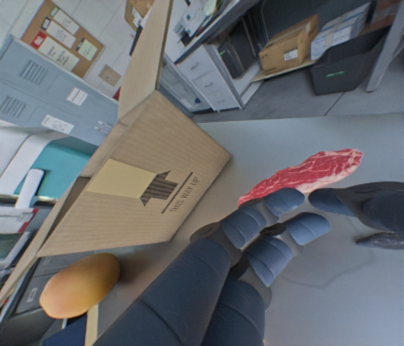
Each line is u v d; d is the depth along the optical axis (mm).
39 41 1235
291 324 100
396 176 100
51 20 1214
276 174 150
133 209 152
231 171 208
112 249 345
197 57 1169
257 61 1398
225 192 196
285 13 1011
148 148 130
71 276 212
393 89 776
